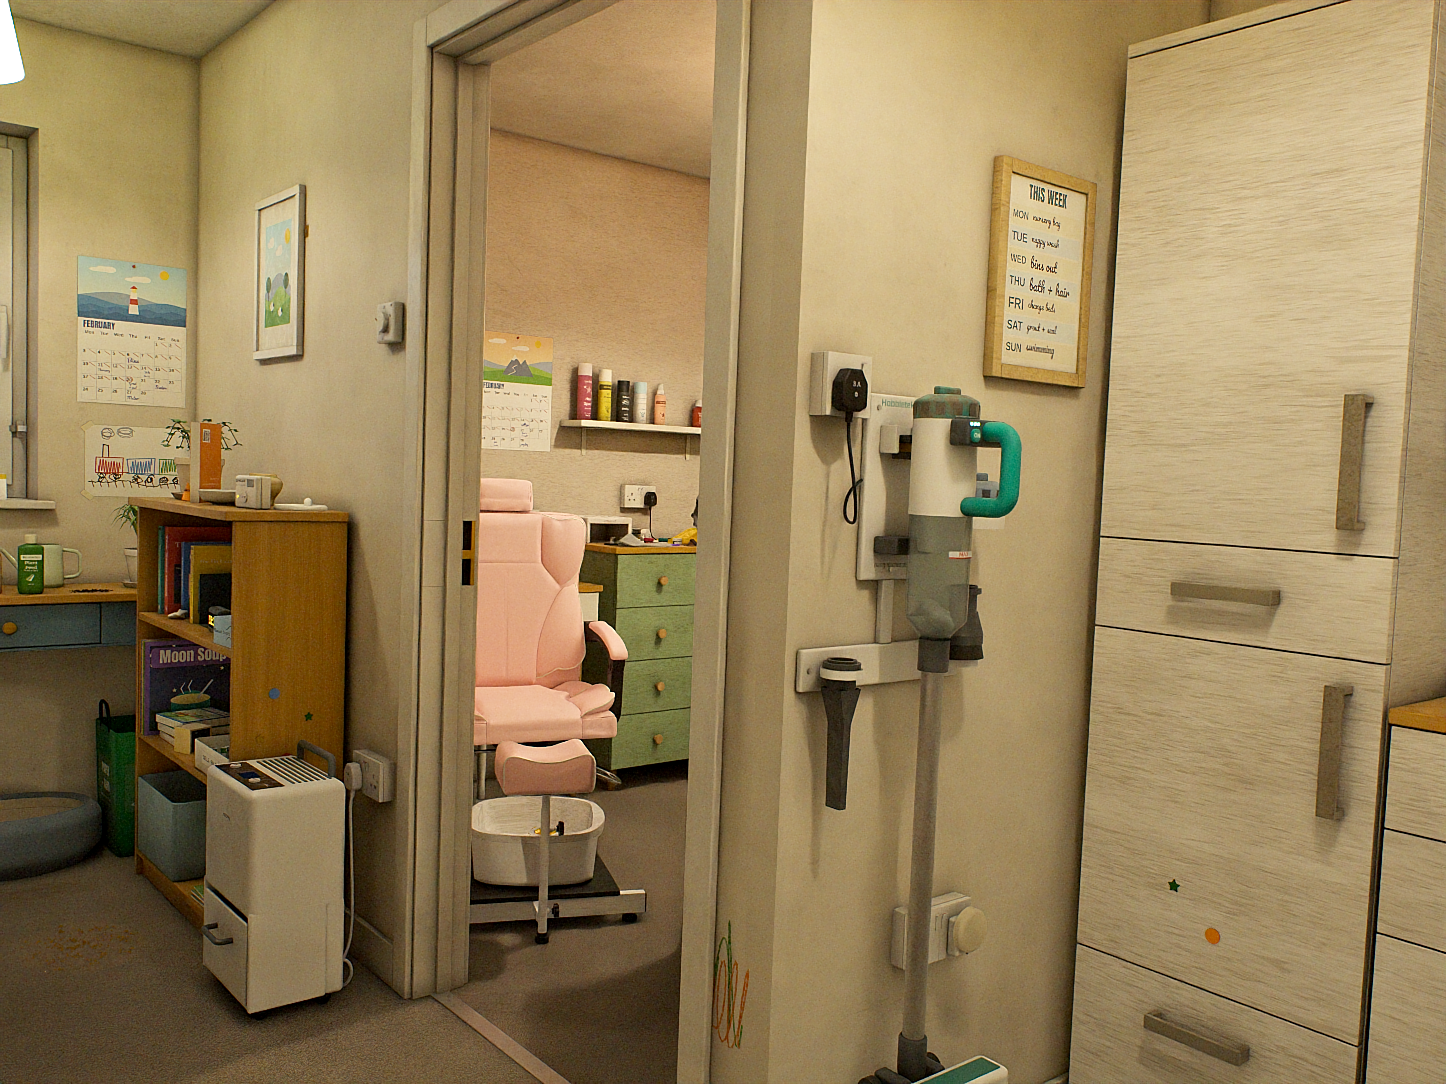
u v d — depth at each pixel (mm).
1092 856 2076
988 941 2039
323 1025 2488
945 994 1977
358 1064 2333
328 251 2941
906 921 1859
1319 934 1782
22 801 3494
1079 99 2029
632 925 3100
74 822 3343
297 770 2629
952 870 1965
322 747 2829
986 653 1980
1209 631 1909
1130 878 2021
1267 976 1843
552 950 2920
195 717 3183
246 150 3383
